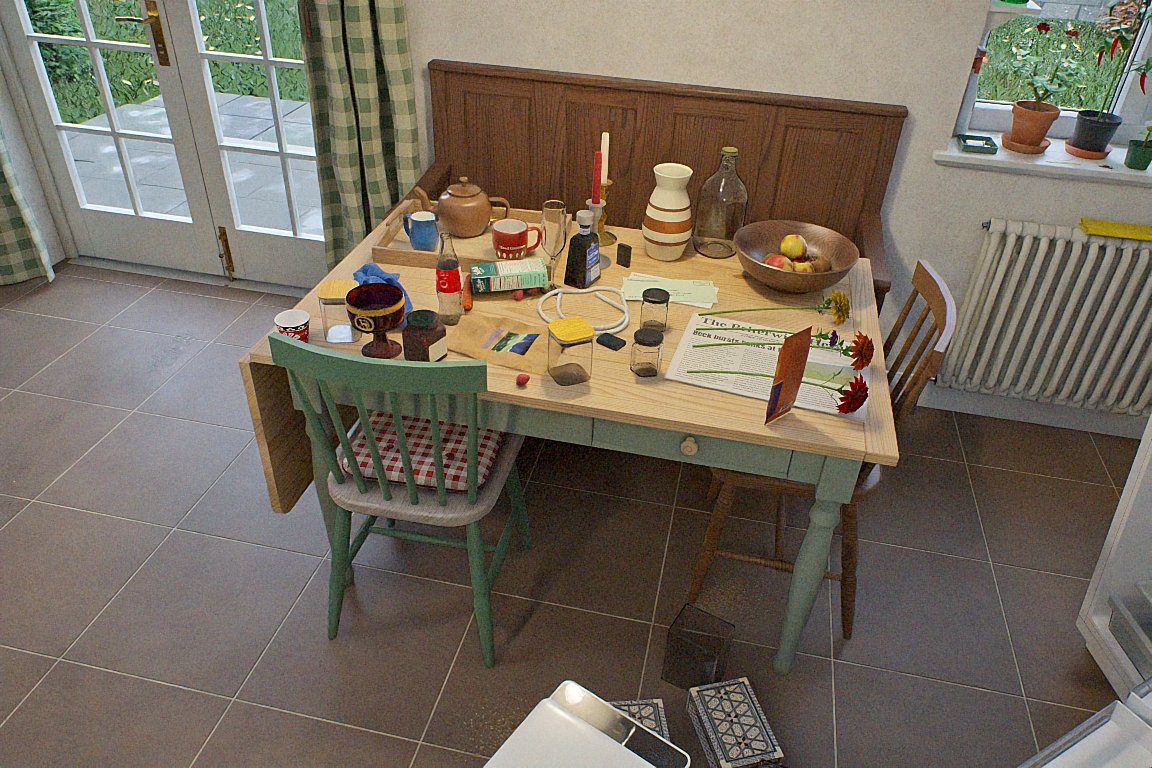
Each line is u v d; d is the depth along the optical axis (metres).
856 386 1.598
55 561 2.227
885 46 2.379
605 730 1.387
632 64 2.554
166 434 2.680
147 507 2.407
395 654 2.030
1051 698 2.003
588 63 2.580
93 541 2.291
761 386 1.693
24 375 2.913
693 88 2.507
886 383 1.730
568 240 2.233
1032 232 2.482
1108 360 2.648
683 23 2.459
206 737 1.833
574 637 2.093
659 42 2.503
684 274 2.097
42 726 1.838
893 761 1.853
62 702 1.888
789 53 2.443
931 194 2.579
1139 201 2.463
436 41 2.643
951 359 2.744
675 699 1.959
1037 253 2.501
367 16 2.518
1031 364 2.691
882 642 2.119
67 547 2.269
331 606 2.007
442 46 2.647
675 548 2.359
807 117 2.487
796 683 2.009
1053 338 2.636
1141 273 2.461
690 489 2.566
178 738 1.828
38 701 1.888
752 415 1.619
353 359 1.523
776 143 2.548
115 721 1.855
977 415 2.948
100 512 2.383
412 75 2.641
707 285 2.038
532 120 2.671
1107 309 2.542
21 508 2.383
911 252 2.693
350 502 1.814
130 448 2.617
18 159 3.327
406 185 2.790
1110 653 1.942
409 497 1.828
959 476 2.669
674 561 2.318
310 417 1.704
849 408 1.618
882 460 1.545
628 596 2.209
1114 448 2.823
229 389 2.894
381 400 1.796
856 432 1.588
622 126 2.622
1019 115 2.464
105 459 2.570
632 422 1.619
